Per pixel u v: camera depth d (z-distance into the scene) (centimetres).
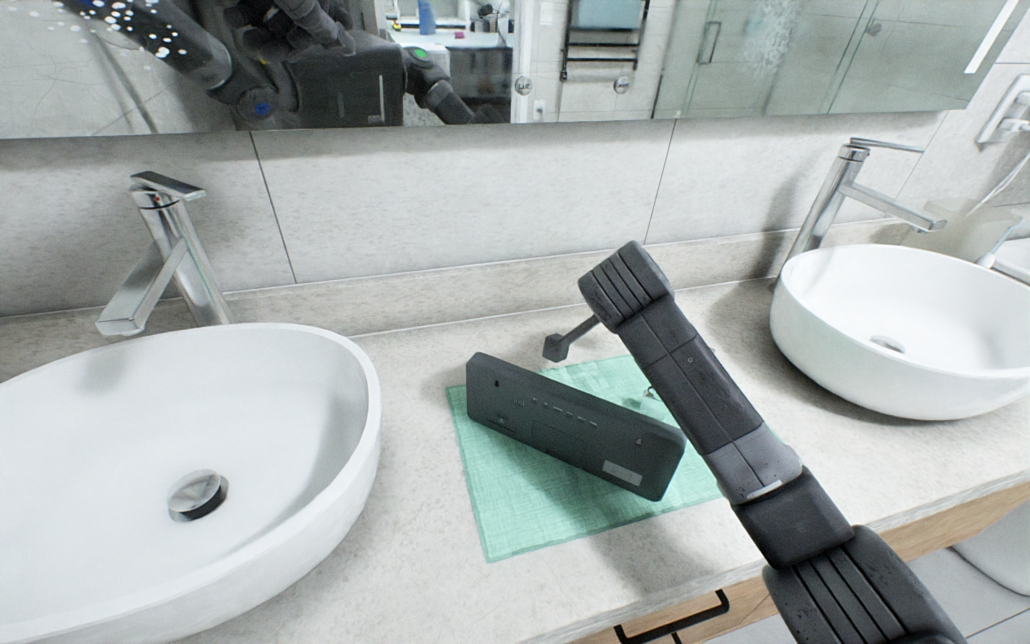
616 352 72.0
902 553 82.5
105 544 43.2
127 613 29.5
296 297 65.2
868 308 81.2
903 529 69.7
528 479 52.8
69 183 50.8
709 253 84.2
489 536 47.1
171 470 49.8
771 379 68.5
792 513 32.7
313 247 63.5
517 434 56.1
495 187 66.0
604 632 55.7
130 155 50.8
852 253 78.1
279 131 53.6
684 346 37.0
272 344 54.5
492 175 64.7
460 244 70.1
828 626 29.3
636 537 47.8
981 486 56.0
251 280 63.9
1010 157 95.7
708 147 72.3
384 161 59.2
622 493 51.8
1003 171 97.9
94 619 29.0
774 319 69.7
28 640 28.1
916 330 76.9
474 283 72.8
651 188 74.0
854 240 94.3
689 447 57.5
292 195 58.5
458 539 46.8
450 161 61.7
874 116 78.3
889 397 57.5
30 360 59.6
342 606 41.4
